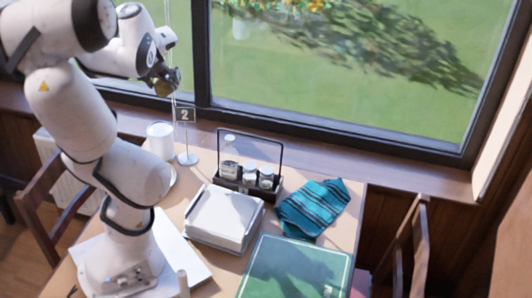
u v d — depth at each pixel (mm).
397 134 1781
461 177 1688
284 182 1416
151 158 872
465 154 1676
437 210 1666
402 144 1734
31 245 2035
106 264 1016
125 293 1049
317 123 1794
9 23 641
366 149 1776
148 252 1046
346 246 1235
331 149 1773
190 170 1433
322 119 1828
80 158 782
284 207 1303
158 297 1058
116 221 946
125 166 851
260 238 1235
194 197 1345
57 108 669
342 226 1290
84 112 706
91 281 1030
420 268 1054
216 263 1169
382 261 1428
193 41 1664
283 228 1255
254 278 1134
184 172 1424
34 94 654
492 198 1571
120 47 1039
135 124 1825
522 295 1223
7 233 2074
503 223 1506
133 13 1040
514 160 1449
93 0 648
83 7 639
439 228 1721
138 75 1069
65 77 664
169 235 1207
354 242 1247
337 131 1773
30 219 1179
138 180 844
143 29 1065
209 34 1656
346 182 1431
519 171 1469
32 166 2122
